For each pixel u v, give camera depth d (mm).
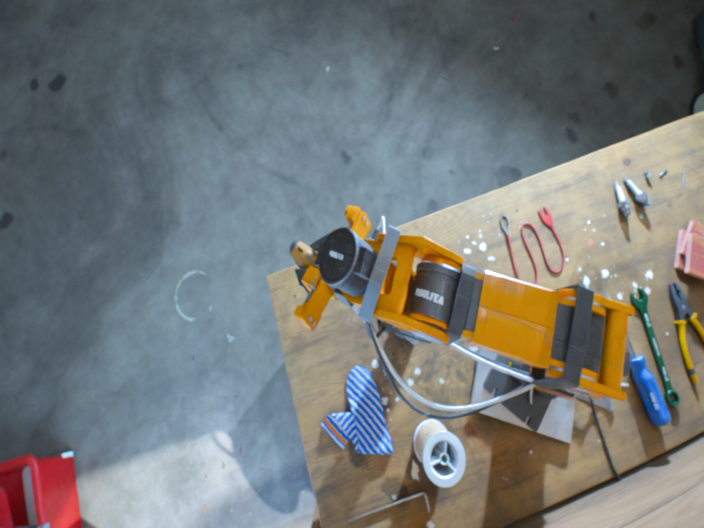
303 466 1487
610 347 329
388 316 355
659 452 678
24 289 1629
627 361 370
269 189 1714
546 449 681
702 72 1824
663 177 782
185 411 1529
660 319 725
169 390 1545
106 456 1496
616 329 330
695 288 737
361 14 1893
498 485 670
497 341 346
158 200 1706
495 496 666
